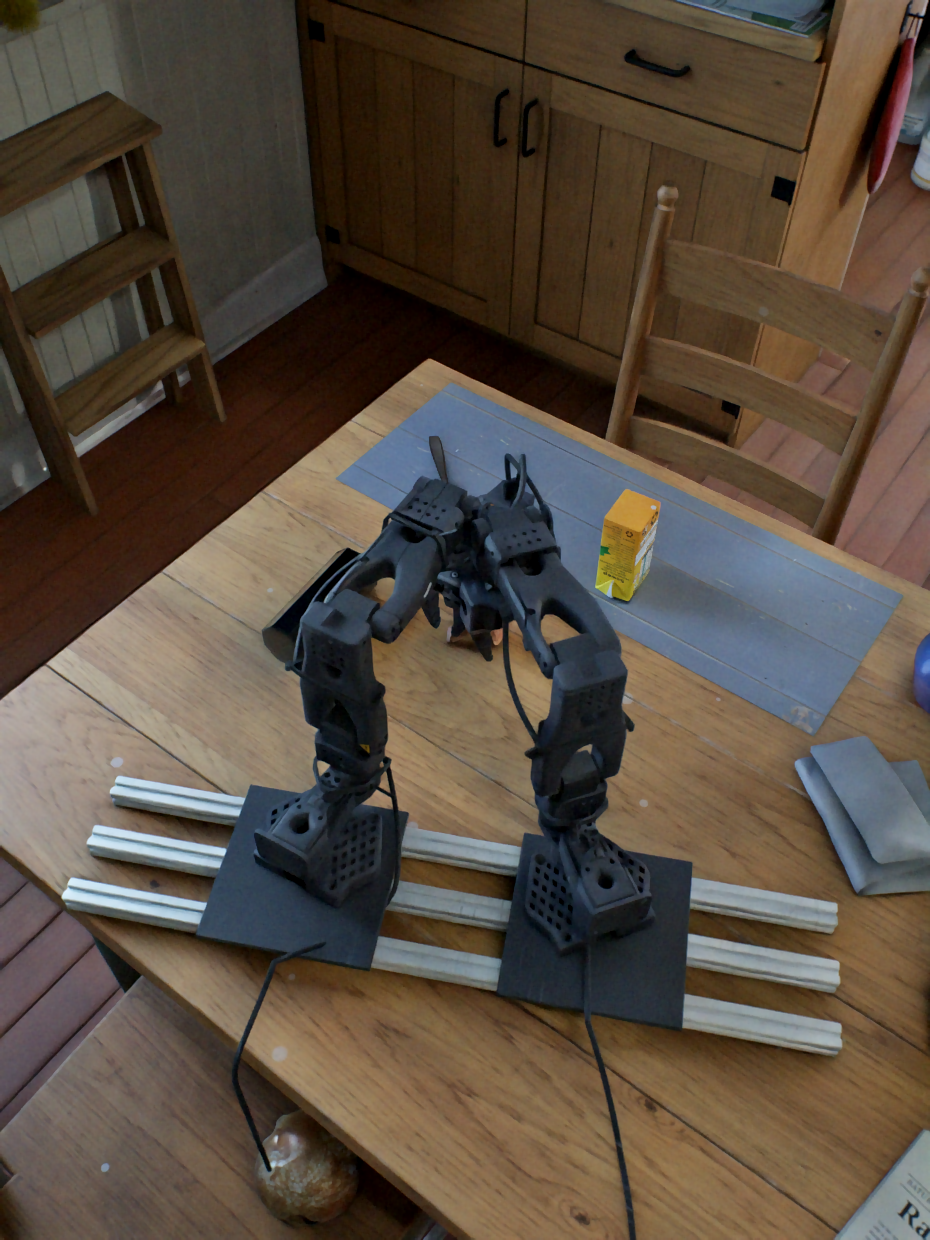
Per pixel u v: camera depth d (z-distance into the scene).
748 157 2.018
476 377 2.686
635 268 2.323
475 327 2.805
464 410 1.412
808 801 1.044
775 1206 0.819
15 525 2.349
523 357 2.740
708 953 0.924
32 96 2.022
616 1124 0.842
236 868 0.964
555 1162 0.837
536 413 1.411
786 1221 0.812
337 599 0.842
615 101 2.110
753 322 2.221
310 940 0.922
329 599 0.845
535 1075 0.879
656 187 2.177
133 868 0.993
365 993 0.921
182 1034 1.205
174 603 1.198
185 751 1.074
